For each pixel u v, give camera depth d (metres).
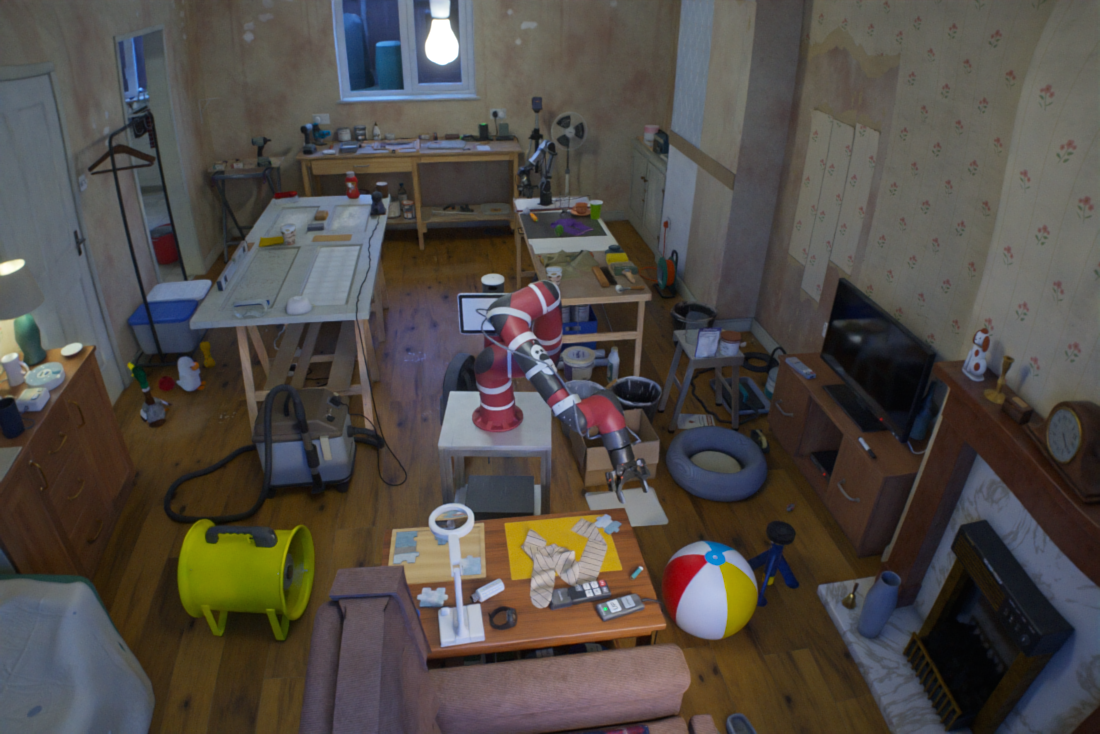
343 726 1.171
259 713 2.286
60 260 3.326
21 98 2.873
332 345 4.583
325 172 5.672
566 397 1.945
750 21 3.775
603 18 5.876
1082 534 1.617
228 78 5.702
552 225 4.455
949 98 2.589
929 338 2.940
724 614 2.394
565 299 3.498
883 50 3.007
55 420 2.542
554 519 2.261
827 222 3.726
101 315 3.834
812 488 3.335
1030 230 1.909
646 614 1.933
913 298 3.034
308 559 2.717
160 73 4.752
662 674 1.774
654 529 3.092
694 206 4.931
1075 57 1.679
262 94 5.822
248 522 3.122
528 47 5.926
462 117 6.162
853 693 2.347
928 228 2.878
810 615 2.672
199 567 2.415
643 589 2.011
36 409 2.457
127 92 7.598
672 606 2.493
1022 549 1.975
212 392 4.075
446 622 1.877
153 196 7.703
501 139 6.062
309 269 3.648
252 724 2.244
